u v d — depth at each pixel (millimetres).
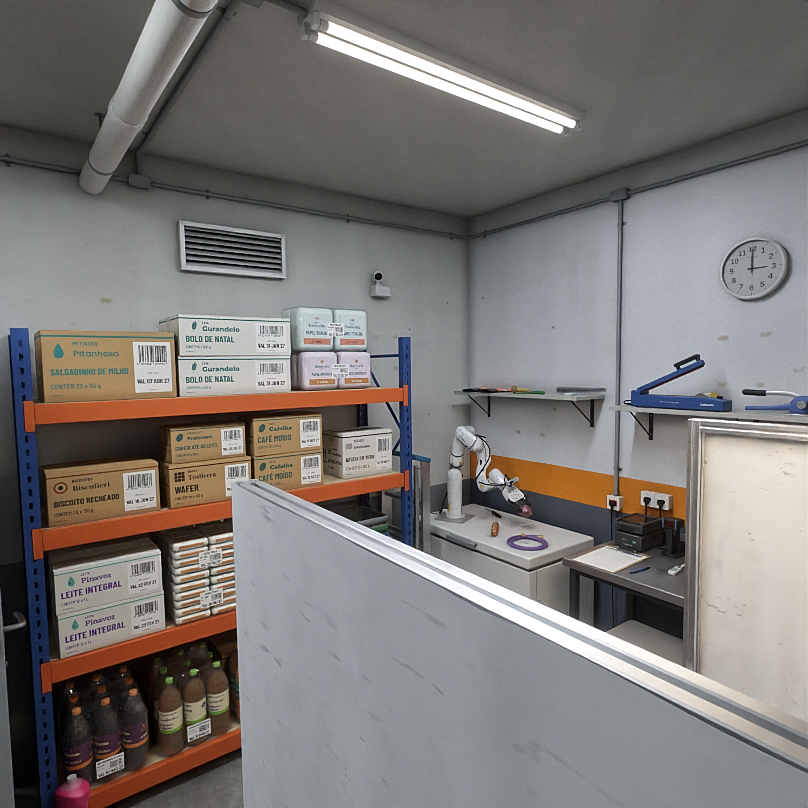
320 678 718
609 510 3140
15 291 2390
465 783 481
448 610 489
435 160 2790
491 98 2085
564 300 3306
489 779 455
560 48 1814
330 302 3303
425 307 3736
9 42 1744
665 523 2677
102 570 2220
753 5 1614
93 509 2201
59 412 2082
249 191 2976
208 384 2470
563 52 1838
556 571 2944
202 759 2478
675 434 2807
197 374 2440
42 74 1934
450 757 499
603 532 3180
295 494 2682
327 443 3053
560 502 3415
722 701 332
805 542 1675
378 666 592
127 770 2348
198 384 2445
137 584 2299
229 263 2890
